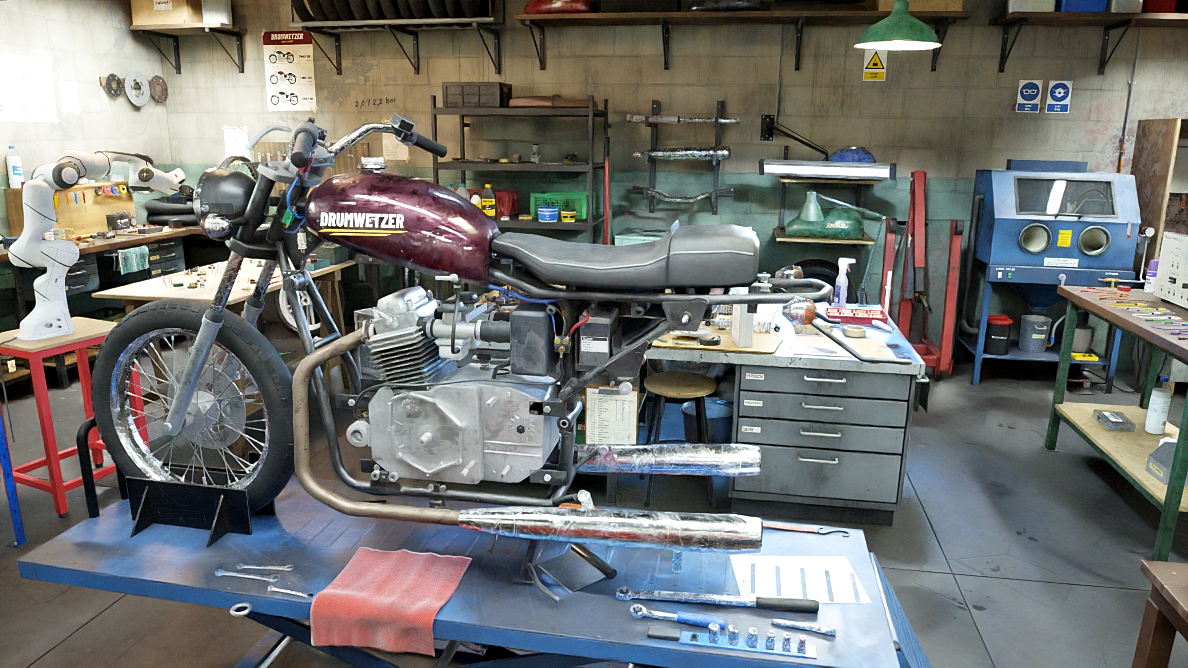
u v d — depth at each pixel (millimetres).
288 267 1903
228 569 1919
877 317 3657
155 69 6235
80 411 4480
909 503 3486
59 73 5339
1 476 3610
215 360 1964
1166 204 4765
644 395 4338
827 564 1981
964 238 5534
